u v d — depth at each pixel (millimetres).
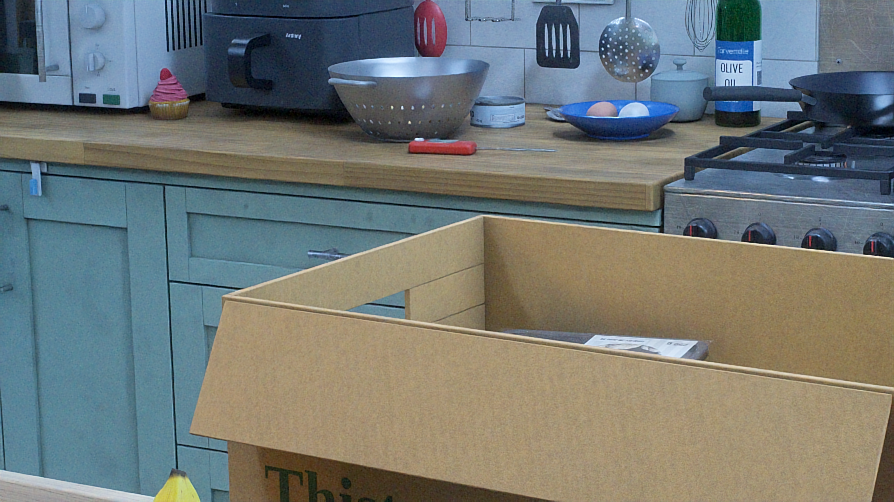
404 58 3269
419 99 3056
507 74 3518
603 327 1512
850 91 3154
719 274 1453
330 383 1251
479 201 2906
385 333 1243
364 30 3320
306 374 1262
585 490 1146
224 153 3075
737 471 1106
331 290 1401
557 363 1179
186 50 3549
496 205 2894
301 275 1372
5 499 1683
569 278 1520
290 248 3085
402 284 1470
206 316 3174
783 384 1107
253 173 3057
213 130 3274
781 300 1430
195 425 1292
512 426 1181
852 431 1081
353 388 1242
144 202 3191
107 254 3255
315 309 1274
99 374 3308
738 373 1122
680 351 1430
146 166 3149
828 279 1409
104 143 3181
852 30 3220
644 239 1480
